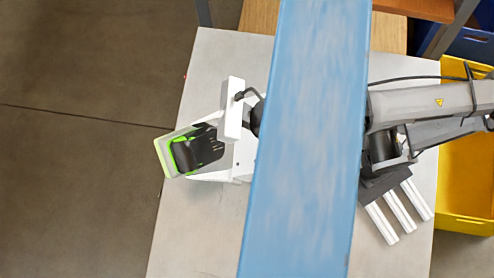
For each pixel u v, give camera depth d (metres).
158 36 2.143
